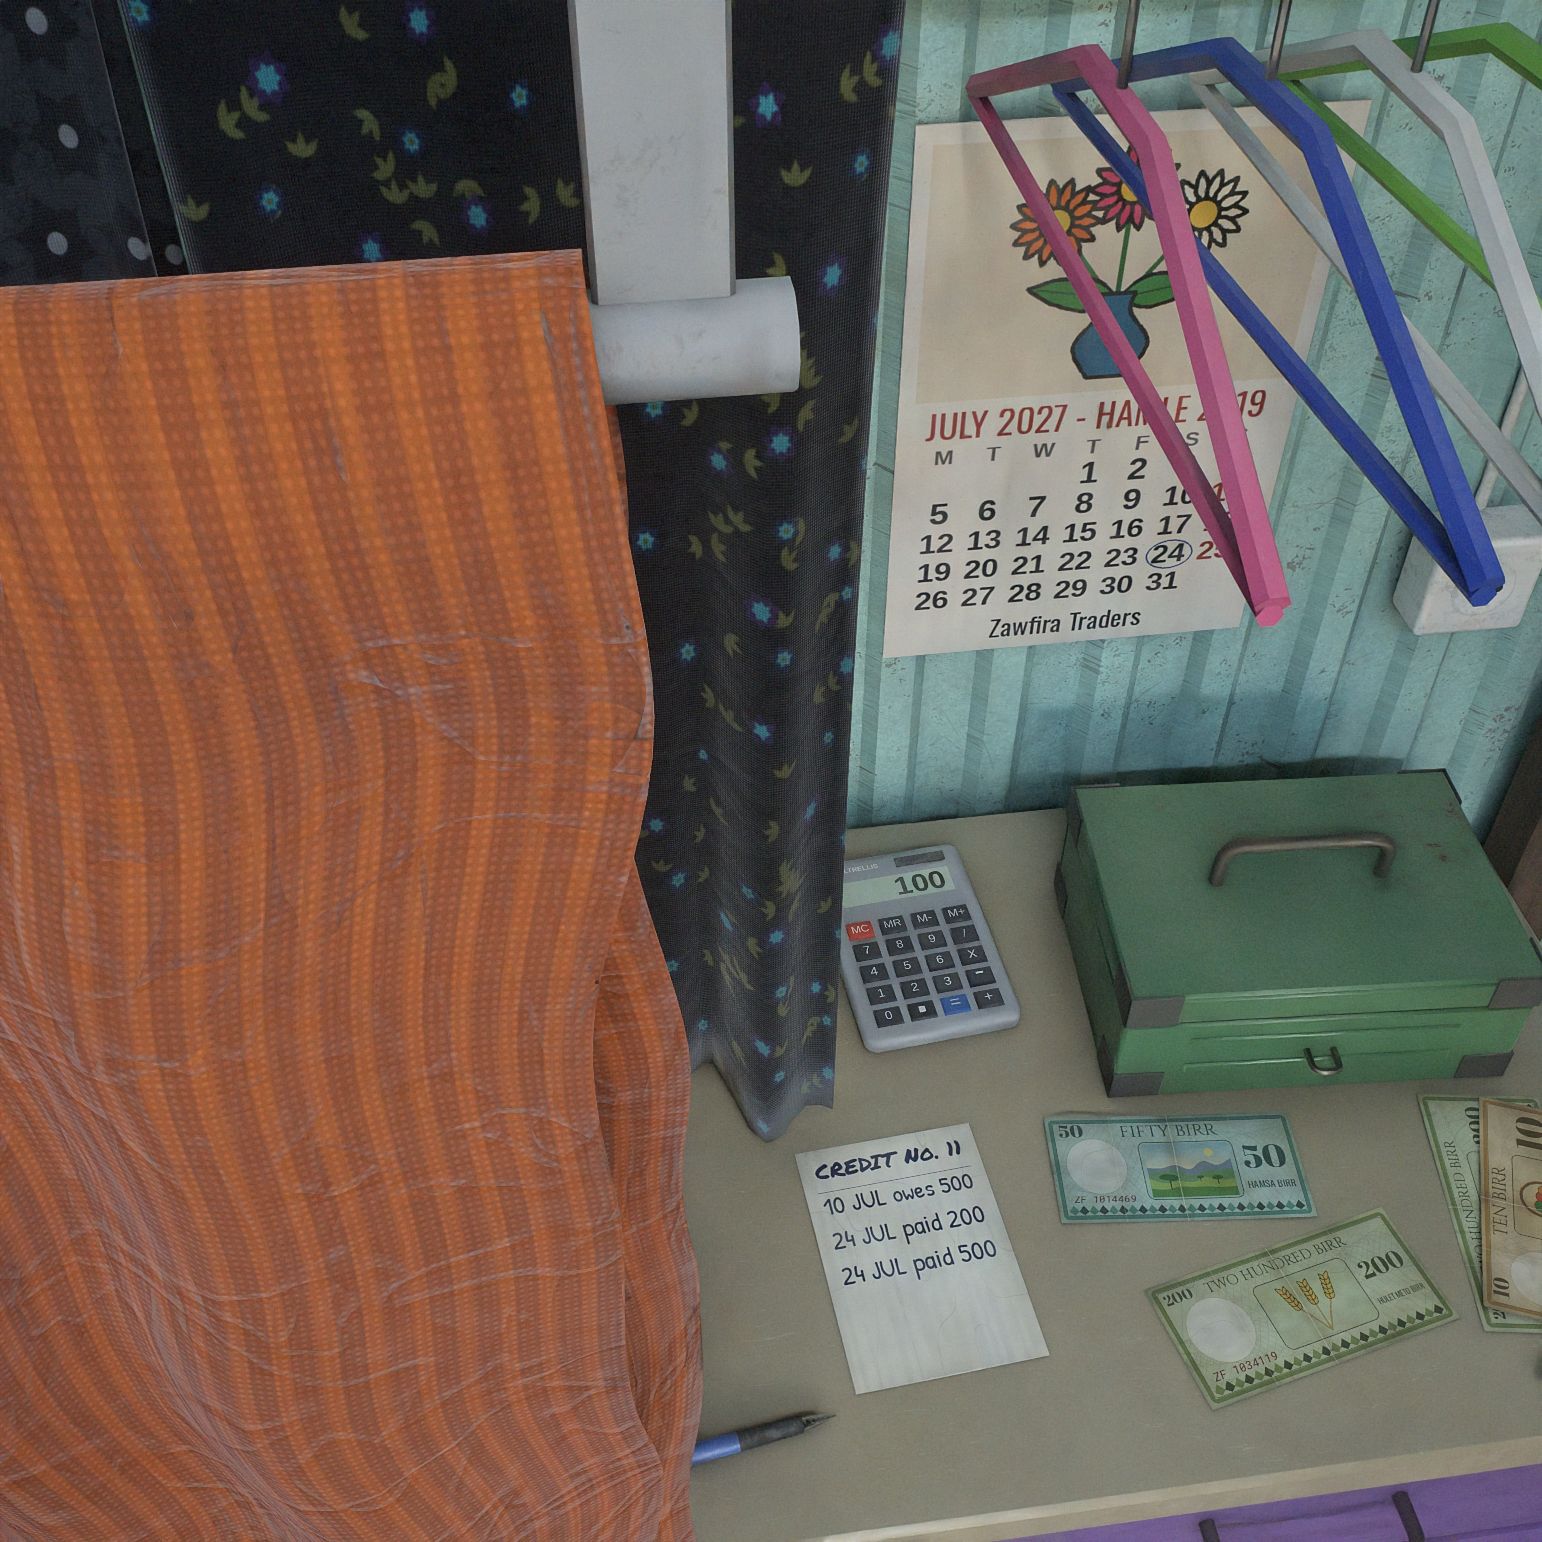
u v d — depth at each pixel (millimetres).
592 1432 490
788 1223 936
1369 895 986
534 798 308
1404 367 534
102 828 287
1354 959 951
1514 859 1240
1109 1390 866
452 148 551
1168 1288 906
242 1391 408
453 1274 408
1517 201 928
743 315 253
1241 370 964
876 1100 995
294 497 248
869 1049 1018
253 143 542
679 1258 516
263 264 566
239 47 524
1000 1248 923
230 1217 362
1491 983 944
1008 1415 856
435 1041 353
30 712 269
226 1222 363
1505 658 1167
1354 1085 1003
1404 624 1140
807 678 725
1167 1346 883
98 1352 434
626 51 227
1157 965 948
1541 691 1206
